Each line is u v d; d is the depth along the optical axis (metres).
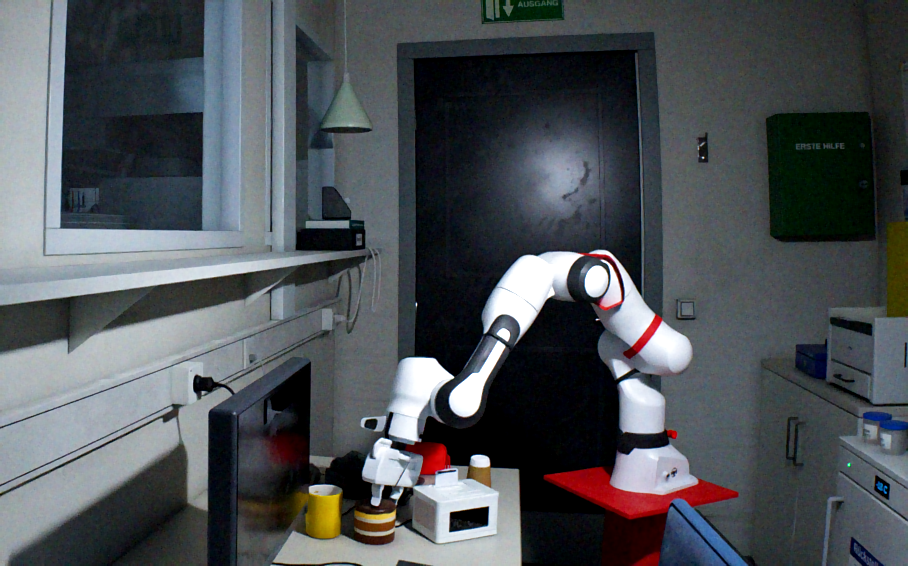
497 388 3.137
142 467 1.599
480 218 3.214
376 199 3.358
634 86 3.041
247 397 1.170
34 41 1.263
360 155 3.395
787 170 2.683
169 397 1.657
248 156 2.293
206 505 1.803
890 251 2.134
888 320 1.889
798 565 2.219
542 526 3.024
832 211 2.614
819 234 2.626
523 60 3.199
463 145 3.259
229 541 1.064
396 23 3.383
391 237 3.325
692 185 2.934
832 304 2.712
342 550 1.526
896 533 1.381
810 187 2.649
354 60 3.433
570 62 3.134
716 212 2.894
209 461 1.083
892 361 1.875
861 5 2.739
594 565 2.939
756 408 2.780
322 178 3.369
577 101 3.115
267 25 2.477
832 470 2.037
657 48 3.013
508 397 3.119
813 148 2.653
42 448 1.196
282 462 1.323
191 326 1.867
